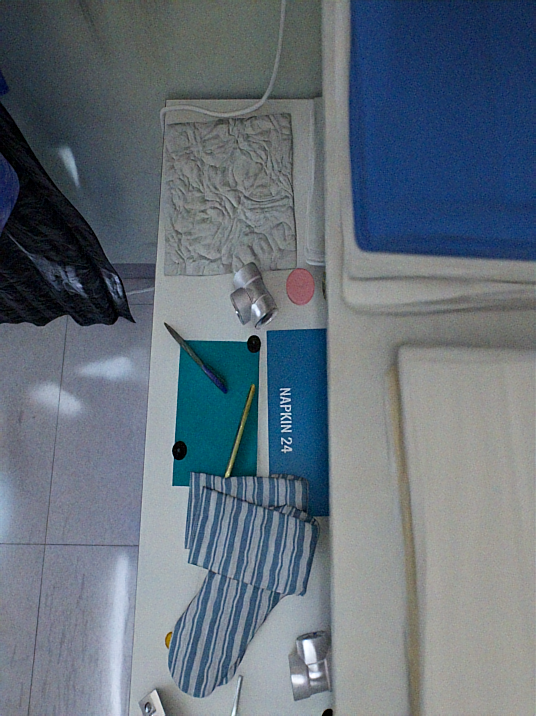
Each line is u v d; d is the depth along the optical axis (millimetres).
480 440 333
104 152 1130
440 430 336
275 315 841
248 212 890
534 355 350
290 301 860
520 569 316
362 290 392
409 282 392
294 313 855
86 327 1651
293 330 846
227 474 781
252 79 945
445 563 317
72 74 940
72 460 1558
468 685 302
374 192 335
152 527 784
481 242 334
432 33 362
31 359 1630
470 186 335
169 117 942
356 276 388
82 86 965
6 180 621
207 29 853
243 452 802
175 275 869
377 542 381
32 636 1452
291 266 867
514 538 319
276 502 770
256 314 812
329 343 416
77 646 1444
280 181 899
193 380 829
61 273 1115
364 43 361
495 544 319
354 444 397
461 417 337
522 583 314
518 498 325
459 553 318
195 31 857
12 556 1500
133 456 1558
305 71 927
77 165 1171
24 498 1536
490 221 328
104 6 819
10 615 1465
